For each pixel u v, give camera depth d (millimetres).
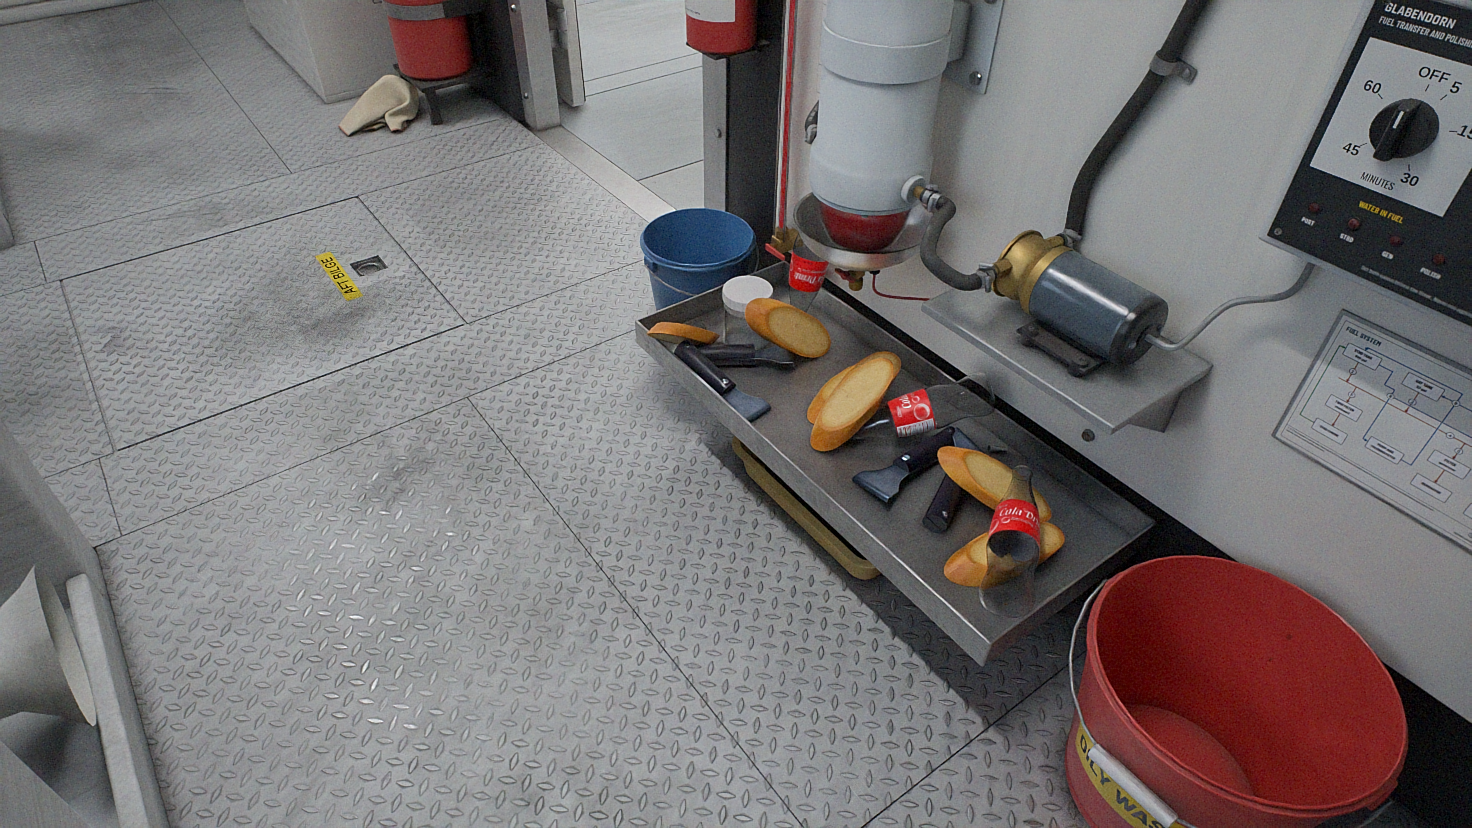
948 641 1174
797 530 1314
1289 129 797
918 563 1087
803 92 1313
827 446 1217
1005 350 961
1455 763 946
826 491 1174
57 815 707
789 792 1023
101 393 1531
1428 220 674
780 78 1277
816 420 1232
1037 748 1064
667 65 2647
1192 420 995
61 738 1044
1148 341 892
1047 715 1096
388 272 1815
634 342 1647
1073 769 1002
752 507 1347
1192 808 826
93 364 1589
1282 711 984
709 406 1287
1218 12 807
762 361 1376
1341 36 737
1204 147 865
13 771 666
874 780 1034
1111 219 979
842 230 1114
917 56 950
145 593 1222
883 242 1126
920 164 1051
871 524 1132
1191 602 1002
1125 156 936
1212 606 998
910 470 1171
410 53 2238
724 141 1632
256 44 2750
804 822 998
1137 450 1073
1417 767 984
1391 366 803
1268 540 976
